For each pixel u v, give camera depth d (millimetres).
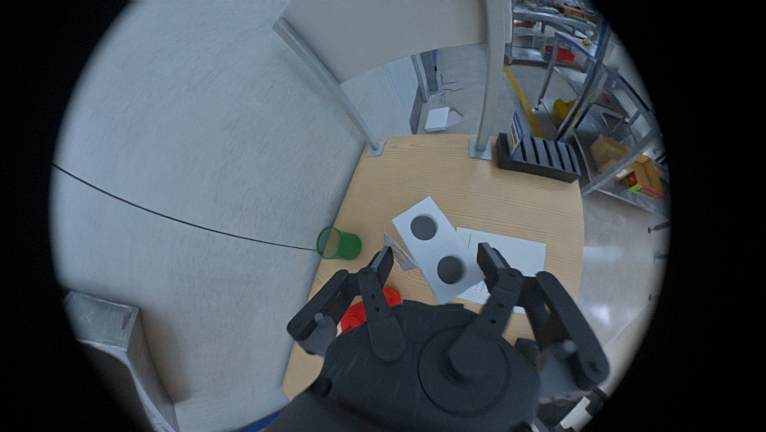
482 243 81
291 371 324
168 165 102
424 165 344
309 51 172
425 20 86
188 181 137
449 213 274
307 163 341
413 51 143
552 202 140
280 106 240
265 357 280
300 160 322
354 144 473
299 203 347
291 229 340
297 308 389
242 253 240
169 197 112
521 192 190
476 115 965
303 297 406
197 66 79
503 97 811
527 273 144
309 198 370
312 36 145
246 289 249
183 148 118
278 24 104
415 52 143
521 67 655
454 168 295
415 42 126
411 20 93
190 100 99
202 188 161
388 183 389
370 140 414
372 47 156
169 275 110
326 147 378
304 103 283
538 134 571
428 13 74
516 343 103
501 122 802
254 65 159
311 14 101
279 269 324
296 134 294
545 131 525
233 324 213
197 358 109
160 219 101
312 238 405
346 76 233
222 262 203
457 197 273
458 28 78
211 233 183
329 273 394
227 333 195
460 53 1324
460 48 1364
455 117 1090
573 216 101
